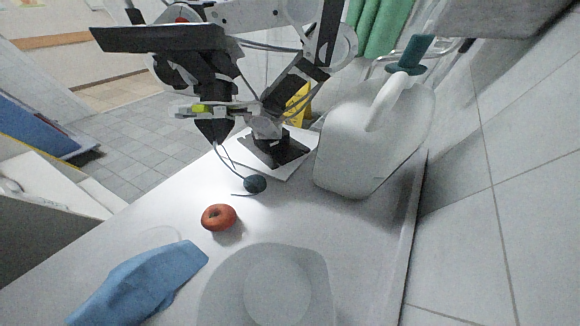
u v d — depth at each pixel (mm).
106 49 184
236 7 216
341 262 286
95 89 3001
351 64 1434
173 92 2796
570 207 117
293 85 306
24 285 275
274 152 463
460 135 315
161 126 2046
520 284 119
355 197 356
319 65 268
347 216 344
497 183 183
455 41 415
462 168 255
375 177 278
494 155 209
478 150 243
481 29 270
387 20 1090
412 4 998
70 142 1467
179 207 371
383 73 1377
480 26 268
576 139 136
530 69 233
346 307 244
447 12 274
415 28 1097
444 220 229
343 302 248
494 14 254
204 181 422
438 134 422
